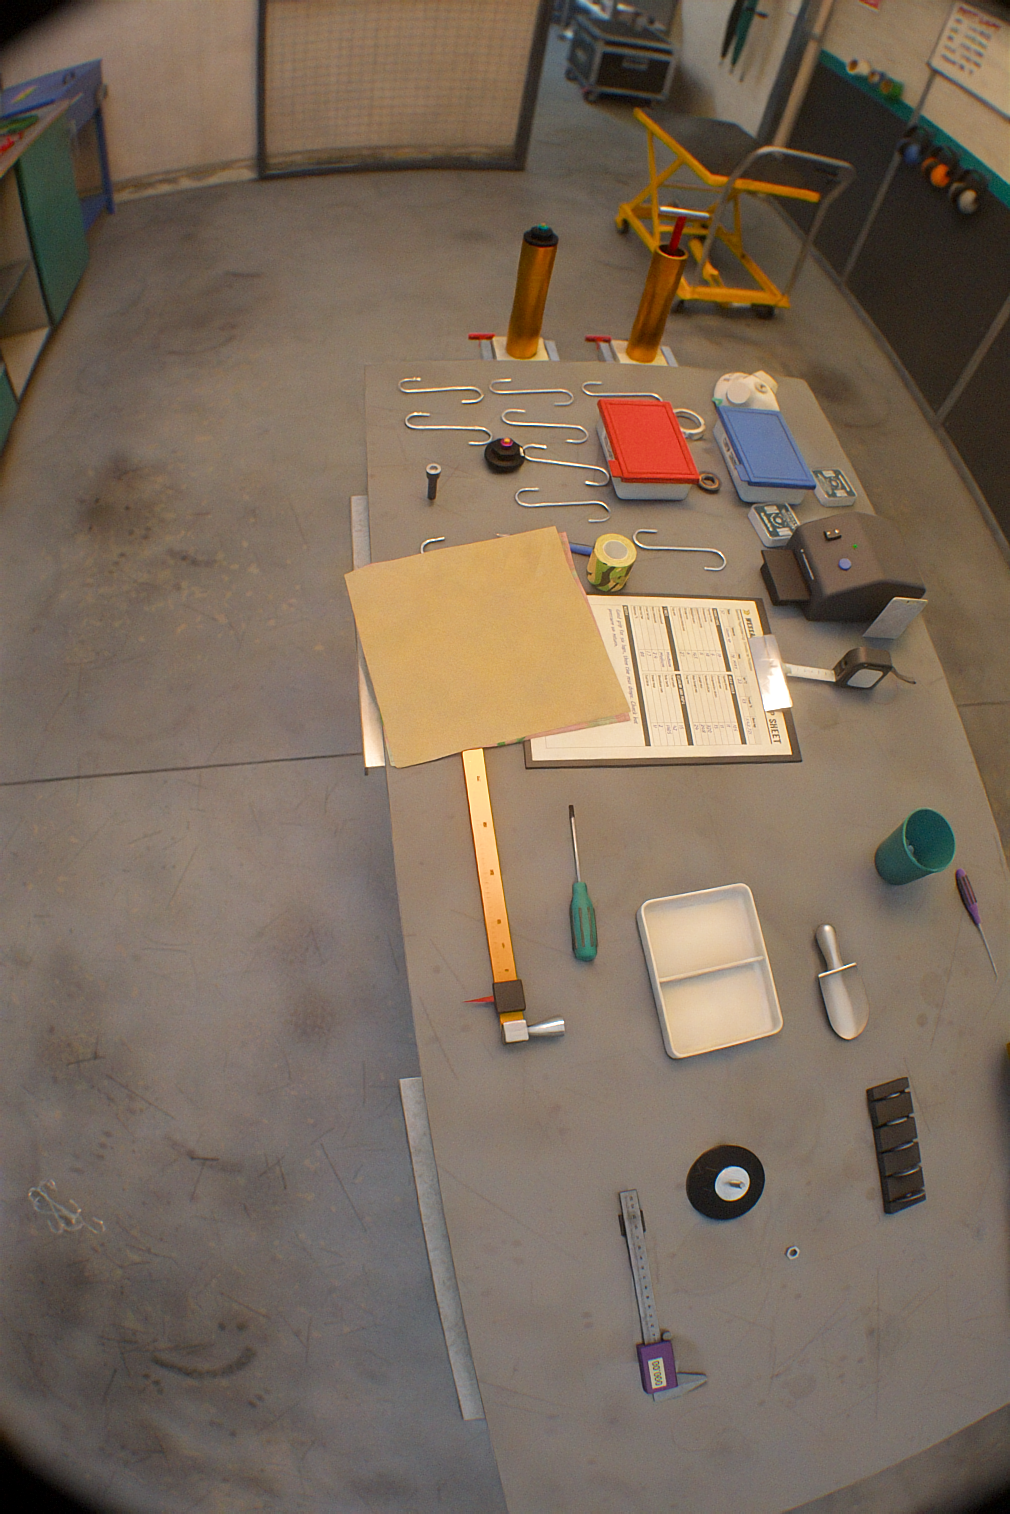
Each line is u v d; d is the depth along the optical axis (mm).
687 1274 657
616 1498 527
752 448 1062
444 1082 717
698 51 3520
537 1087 726
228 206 2759
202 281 2473
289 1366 1184
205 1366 1146
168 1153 1348
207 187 2848
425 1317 1281
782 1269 665
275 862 1644
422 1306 1291
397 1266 1324
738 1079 751
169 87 2280
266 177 2875
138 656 1797
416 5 2193
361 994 1556
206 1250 1271
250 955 1553
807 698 953
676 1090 740
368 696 935
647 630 954
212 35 2086
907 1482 1111
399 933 1620
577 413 1111
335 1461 1086
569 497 1035
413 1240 1353
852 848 876
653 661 936
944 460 2554
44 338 2140
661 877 833
